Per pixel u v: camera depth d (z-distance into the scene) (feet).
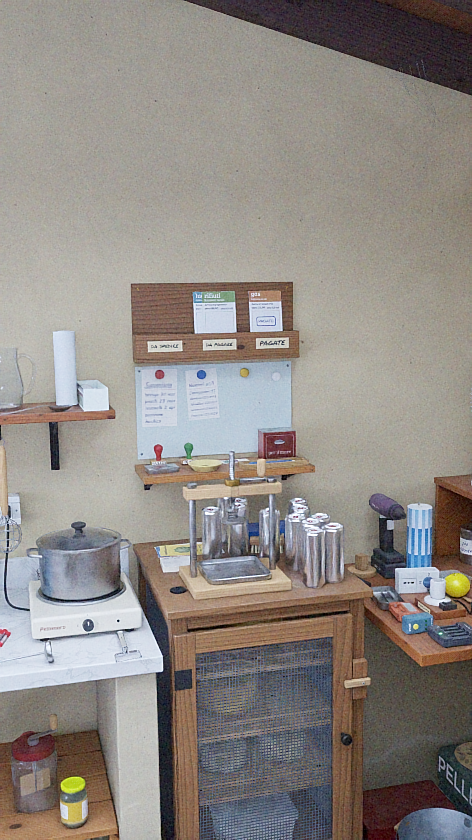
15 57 7.579
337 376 8.793
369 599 7.957
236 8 7.724
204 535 7.812
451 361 9.104
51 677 6.430
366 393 8.907
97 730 8.670
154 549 8.263
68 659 6.596
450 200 8.840
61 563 7.102
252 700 7.467
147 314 8.167
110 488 8.351
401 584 8.075
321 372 8.743
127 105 7.883
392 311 8.848
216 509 7.855
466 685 9.733
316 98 8.325
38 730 8.509
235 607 6.783
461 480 8.955
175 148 8.048
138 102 7.904
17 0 7.518
